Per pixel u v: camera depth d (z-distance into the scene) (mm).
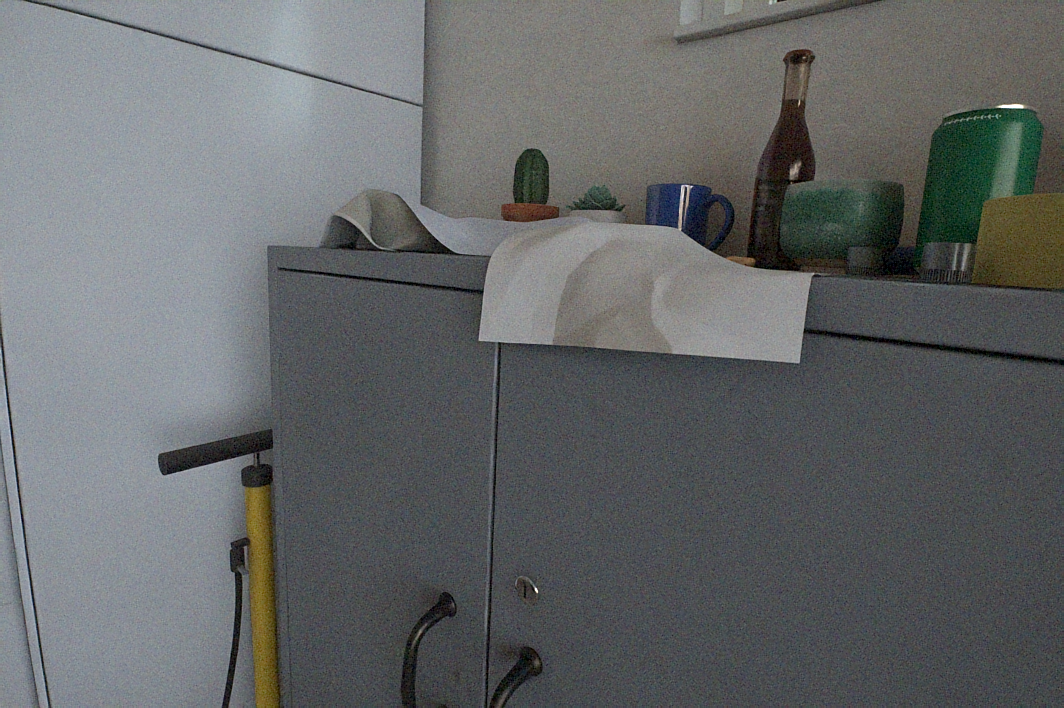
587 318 321
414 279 446
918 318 225
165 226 773
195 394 835
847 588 252
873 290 235
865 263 410
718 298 271
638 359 315
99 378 740
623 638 340
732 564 288
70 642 755
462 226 529
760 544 277
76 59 672
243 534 922
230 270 847
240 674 951
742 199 712
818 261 484
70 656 757
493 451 404
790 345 246
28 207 660
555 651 380
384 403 491
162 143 755
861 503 245
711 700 303
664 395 306
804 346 255
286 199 896
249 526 785
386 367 483
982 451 215
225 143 815
